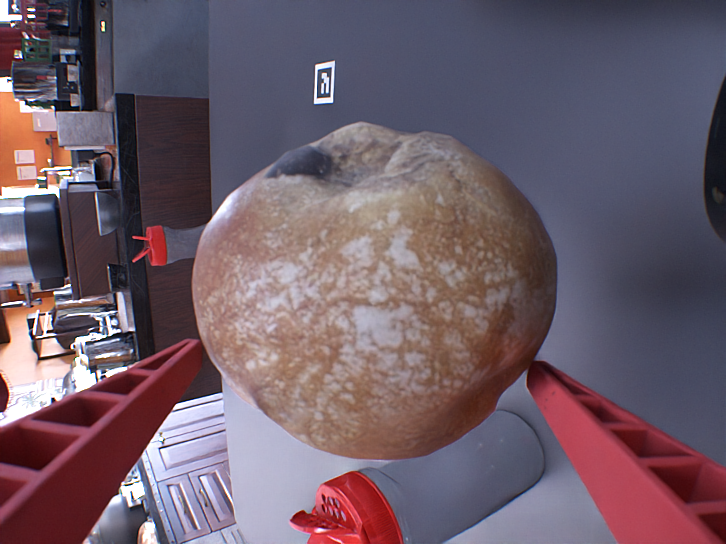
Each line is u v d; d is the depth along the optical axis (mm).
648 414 232
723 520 57
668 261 215
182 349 111
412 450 105
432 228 87
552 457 291
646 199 221
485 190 94
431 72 339
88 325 5375
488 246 89
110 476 73
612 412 93
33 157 6438
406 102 368
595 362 258
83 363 3992
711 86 185
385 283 85
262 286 90
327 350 88
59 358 5165
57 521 57
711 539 51
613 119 229
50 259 1058
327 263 87
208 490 2359
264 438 810
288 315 89
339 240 88
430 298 86
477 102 306
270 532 883
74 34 2024
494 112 295
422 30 339
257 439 849
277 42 556
